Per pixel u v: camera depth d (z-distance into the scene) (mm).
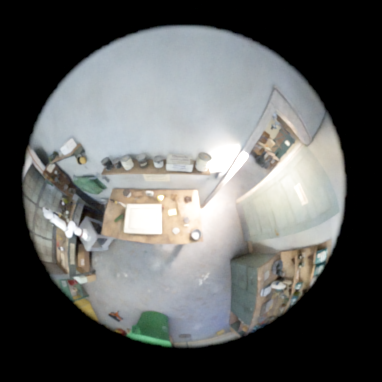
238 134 531
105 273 818
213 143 618
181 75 226
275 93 170
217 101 349
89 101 187
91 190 895
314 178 314
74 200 848
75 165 573
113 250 1181
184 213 1025
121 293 648
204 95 325
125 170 627
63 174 546
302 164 486
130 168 634
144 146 604
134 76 186
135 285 868
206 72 205
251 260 952
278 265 529
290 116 243
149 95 305
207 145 635
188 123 482
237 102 331
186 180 1035
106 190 1135
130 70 146
